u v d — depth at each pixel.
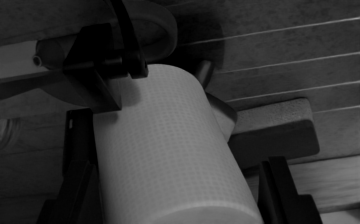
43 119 0.473
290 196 0.128
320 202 0.549
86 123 0.385
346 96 0.457
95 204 0.148
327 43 0.388
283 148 0.474
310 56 0.402
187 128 0.150
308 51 0.396
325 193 0.553
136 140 0.148
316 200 0.551
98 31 0.143
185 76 0.182
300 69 0.416
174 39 0.353
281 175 0.138
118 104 0.146
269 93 0.448
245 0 0.342
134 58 0.135
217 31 0.372
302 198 0.141
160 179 0.132
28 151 0.530
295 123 0.443
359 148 0.555
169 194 0.126
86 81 0.132
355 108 0.475
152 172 0.135
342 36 0.381
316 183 0.561
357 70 0.421
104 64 0.137
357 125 0.507
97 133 0.173
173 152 0.140
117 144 0.153
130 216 0.128
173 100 0.163
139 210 0.127
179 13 0.352
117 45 0.374
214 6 0.347
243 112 0.468
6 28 0.358
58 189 0.624
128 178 0.138
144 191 0.131
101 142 0.164
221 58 0.401
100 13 0.350
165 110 0.157
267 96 0.450
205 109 0.169
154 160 0.139
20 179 0.594
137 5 0.335
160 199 0.126
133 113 0.159
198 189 0.127
